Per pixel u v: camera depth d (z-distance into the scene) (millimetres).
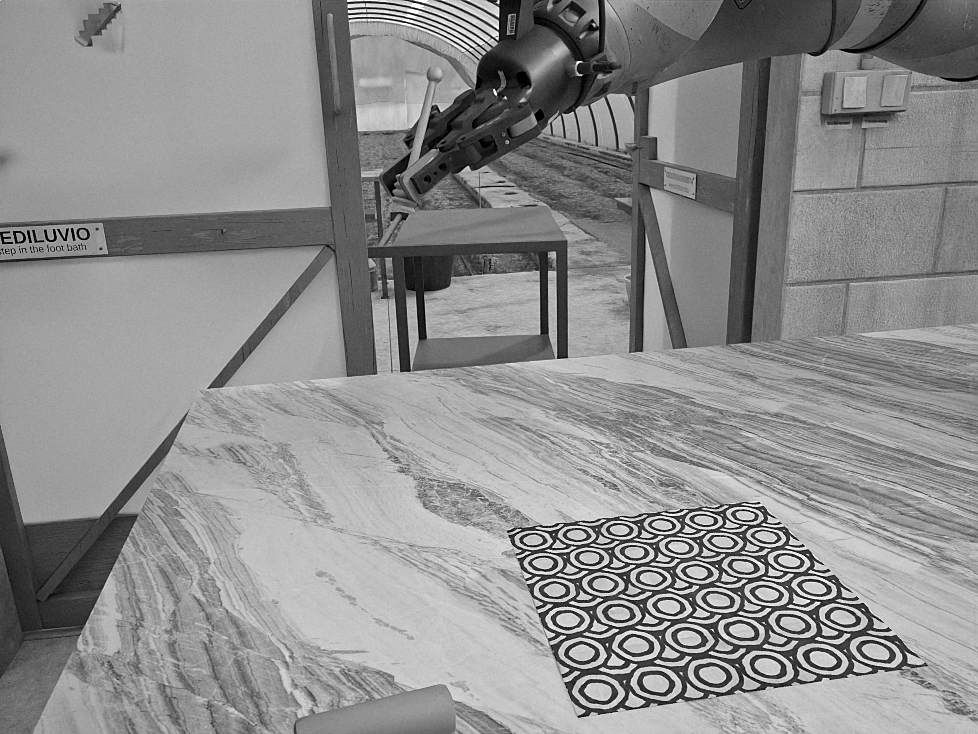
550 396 1138
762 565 723
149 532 817
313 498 874
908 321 1894
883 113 1736
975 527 773
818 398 1096
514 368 1257
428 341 2581
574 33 648
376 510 844
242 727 560
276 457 977
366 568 741
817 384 1146
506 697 578
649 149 2660
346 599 697
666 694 574
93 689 602
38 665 1937
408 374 1248
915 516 795
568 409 1090
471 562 745
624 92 789
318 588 714
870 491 846
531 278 5685
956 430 983
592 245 6785
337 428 1055
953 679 581
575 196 10430
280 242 1818
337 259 1844
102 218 1771
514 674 601
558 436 1006
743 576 707
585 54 654
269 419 1093
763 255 1917
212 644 646
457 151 611
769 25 760
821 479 875
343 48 1711
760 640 625
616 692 578
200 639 653
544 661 613
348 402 1143
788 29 753
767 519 798
